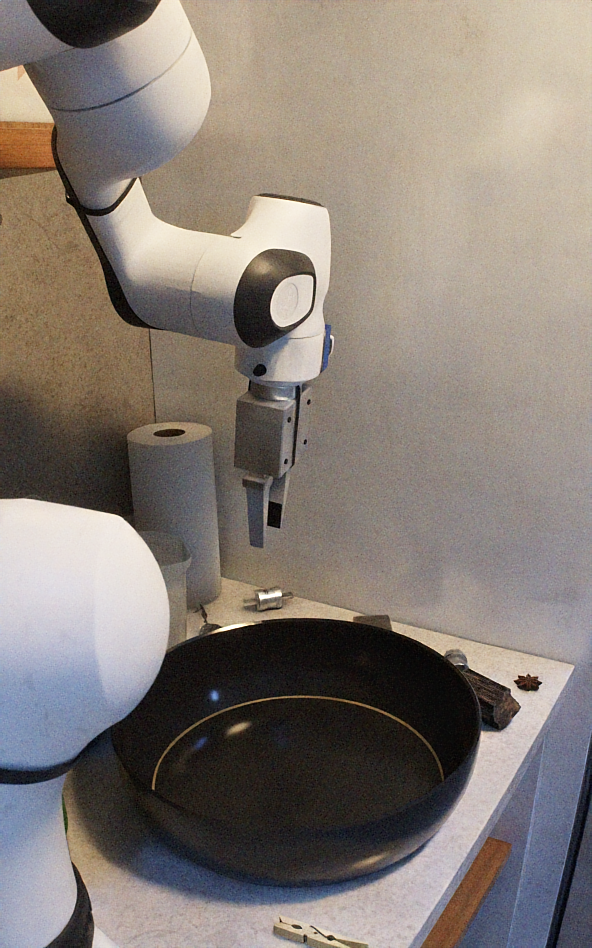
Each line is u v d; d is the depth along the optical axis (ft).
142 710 2.528
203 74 1.639
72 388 3.324
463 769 2.046
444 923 2.923
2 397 3.018
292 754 2.537
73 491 3.425
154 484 3.346
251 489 2.803
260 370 2.555
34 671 1.024
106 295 3.397
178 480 3.340
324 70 2.828
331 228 3.022
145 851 2.137
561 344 2.690
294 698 2.843
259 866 1.892
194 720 2.703
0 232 2.863
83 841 2.168
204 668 2.766
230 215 3.242
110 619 1.052
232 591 3.697
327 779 2.413
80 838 2.180
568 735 3.112
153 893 1.985
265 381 2.602
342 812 2.267
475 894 3.060
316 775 2.433
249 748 2.571
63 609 1.030
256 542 2.943
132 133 1.600
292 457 2.820
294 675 2.869
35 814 1.203
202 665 2.759
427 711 2.623
